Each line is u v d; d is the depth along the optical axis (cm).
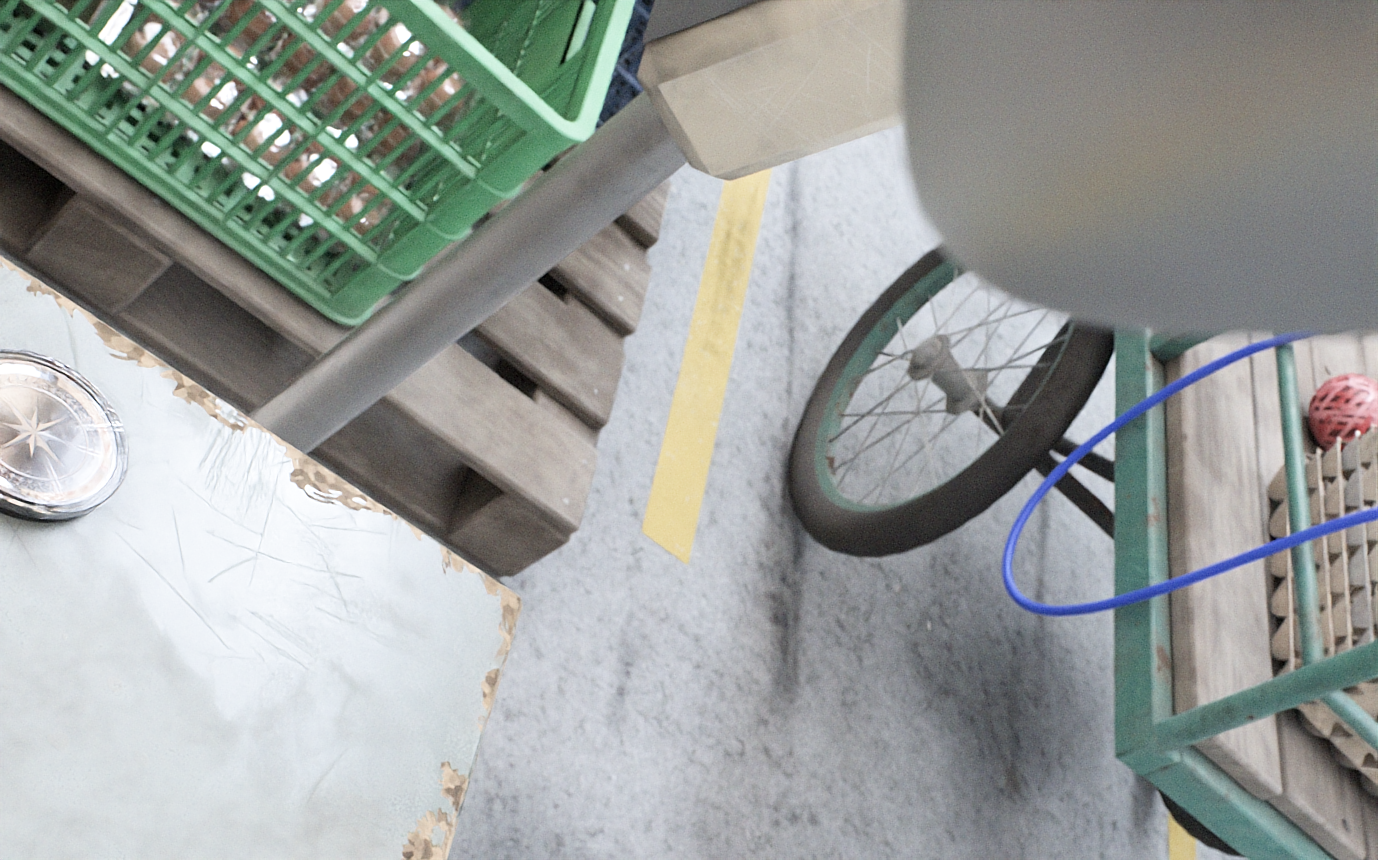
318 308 139.2
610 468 180.8
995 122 5.0
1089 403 277.9
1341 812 140.5
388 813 47.1
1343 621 138.6
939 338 191.3
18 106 127.2
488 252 85.6
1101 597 254.8
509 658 159.4
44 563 42.5
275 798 44.7
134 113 132.8
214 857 42.8
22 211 137.2
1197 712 124.4
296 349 152.3
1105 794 233.0
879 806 193.6
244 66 123.3
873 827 191.2
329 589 48.5
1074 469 264.5
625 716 168.0
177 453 46.6
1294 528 128.5
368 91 122.4
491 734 154.2
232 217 134.5
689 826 168.9
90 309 140.3
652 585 178.6
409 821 47.5
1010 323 267.2
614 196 81.4
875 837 190.8
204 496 46.7
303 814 45.1
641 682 171.6
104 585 43.4
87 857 40.5
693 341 201.1
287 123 126.6
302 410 96.0
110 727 42.1
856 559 209.4
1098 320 5.7
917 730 205.1
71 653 42.1
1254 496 153.3
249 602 46.4
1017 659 229.3
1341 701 120.5
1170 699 130.4
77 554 43.2
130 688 42.9
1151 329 5.7
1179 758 127.8
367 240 134.4
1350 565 142.7
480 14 162.4
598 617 170.6
